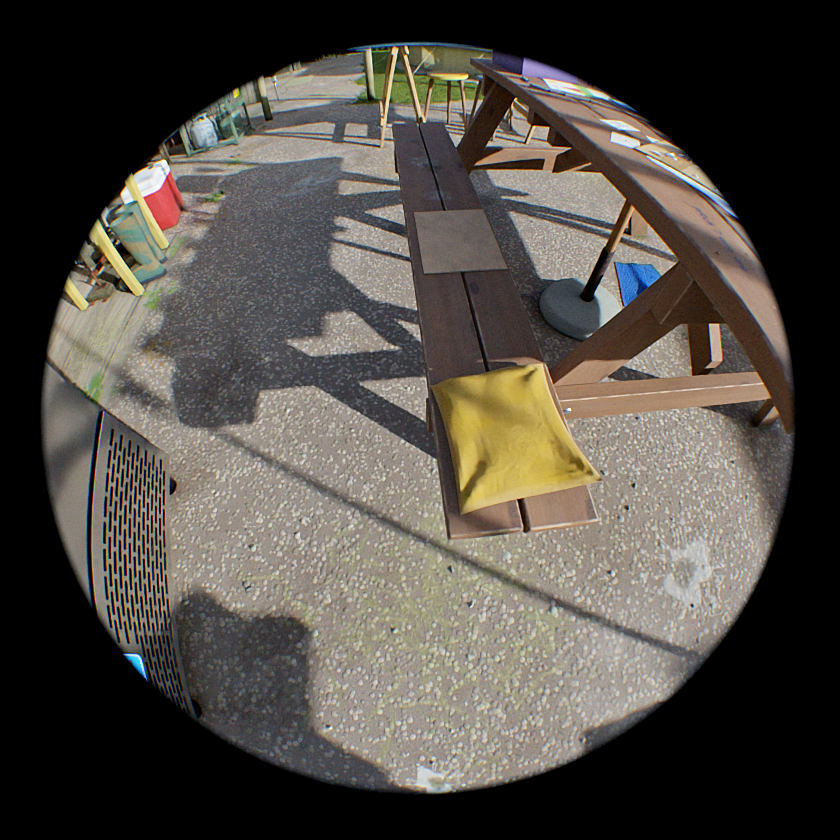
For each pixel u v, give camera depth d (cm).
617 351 58.5
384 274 146.8
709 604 78.2
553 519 50.1
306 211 177.7
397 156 115.8
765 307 31.8
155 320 137.4
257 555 88.9
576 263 150.0
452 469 54.5
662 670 71.2
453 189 101.0
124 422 111.0
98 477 63.3
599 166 54.1
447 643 77.9
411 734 67.8
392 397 114.0
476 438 51.3
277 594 83.9
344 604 82.8
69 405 59.1
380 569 87.0
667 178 47.8
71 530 50.4
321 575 86.3
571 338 126.2
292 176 203.3
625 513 92.7
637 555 86.6
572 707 69.2
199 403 114.4
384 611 81.9
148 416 112.1
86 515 56.3
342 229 165.7
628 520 91.6
